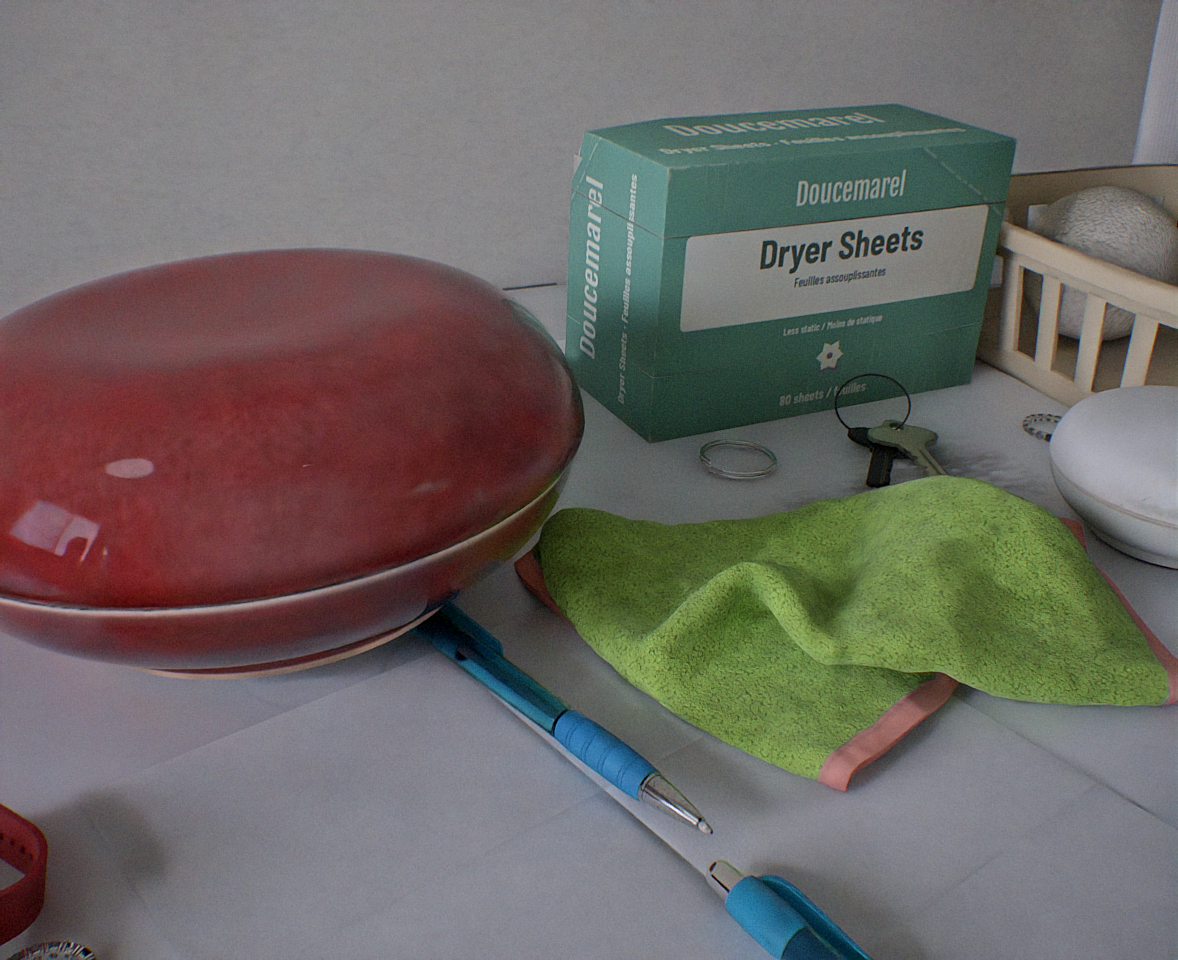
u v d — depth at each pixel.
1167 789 0.325
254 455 0.288
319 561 0.289
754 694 0.341
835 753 0.317
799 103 0.738
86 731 0.328
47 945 0.261
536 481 0.328
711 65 0.703
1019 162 0.828
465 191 0.673
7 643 0.361
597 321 0.518
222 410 0.293
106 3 0.563
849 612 0.355
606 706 0.345
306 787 0.311
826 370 0.522
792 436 0.509
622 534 0.393
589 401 0.535
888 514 0.402
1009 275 0.554
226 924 0.271
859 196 0.492
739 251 0.477
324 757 0.321
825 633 0.343
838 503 0.429
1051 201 0.645
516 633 0.374
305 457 0.290
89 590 0.285
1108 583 0.401
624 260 0.488
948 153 0.504
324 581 0.291
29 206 0.585
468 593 0.395
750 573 0.352
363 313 0.342
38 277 0.600
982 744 0.337
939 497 0.391
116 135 0.588
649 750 0.329
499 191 0.681
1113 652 0.360
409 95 0.638
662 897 0.283
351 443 0.295
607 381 0.519
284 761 0.319
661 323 0.475
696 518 0.444
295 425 0.293
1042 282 0.587
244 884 0.282
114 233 0.606
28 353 0.324
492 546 0.322
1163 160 0.739
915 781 0.322
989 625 0.356
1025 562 0.376
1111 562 0.428
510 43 0.649
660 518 0.443
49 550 0.285
